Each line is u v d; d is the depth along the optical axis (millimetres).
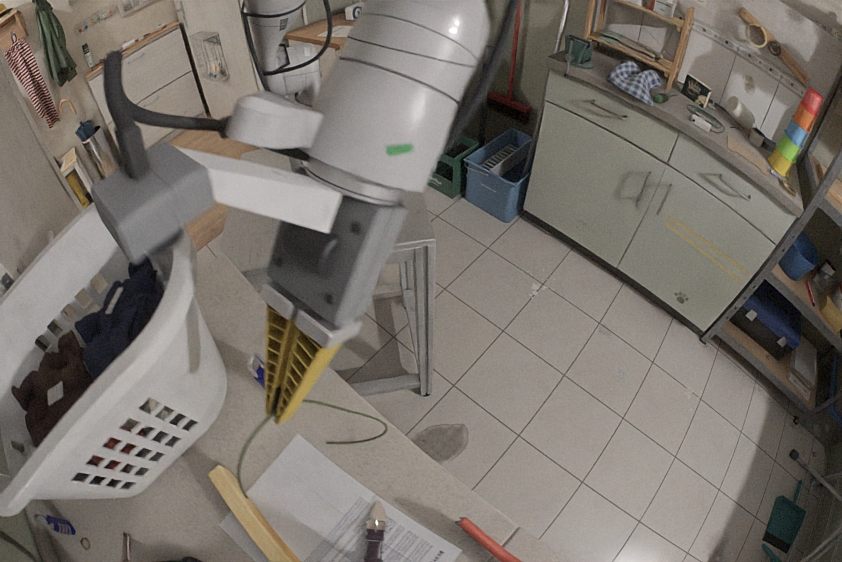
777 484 1003
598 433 1281
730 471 1101
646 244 1387
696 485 1100
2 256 298
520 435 1299
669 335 1500
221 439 434
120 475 311
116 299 333
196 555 336
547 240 1817
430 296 882
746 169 854
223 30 1640
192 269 295
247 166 144
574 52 1044
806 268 903
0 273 288
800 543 785
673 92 1079
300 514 384
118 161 2387
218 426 444
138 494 372
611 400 1352
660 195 1207
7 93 533
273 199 148
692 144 985
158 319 259
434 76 166
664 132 1042
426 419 1346
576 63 1073
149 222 94
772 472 1044
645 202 1277
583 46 1011
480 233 1843
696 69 1055
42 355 338
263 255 720
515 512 1137
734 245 1060
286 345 251
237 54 1714
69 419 202
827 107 682
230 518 372
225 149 2366
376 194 195
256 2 378
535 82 1753
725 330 1340
